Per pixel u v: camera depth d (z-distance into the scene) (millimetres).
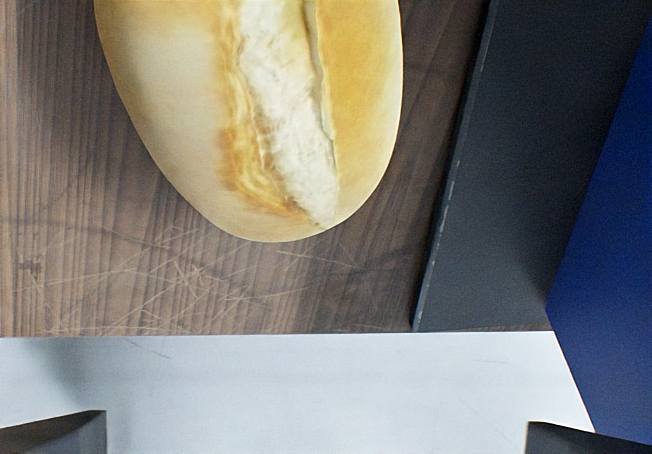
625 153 376
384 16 298
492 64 360
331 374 778
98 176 384
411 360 795
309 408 756
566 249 427
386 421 757
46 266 413
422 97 377
